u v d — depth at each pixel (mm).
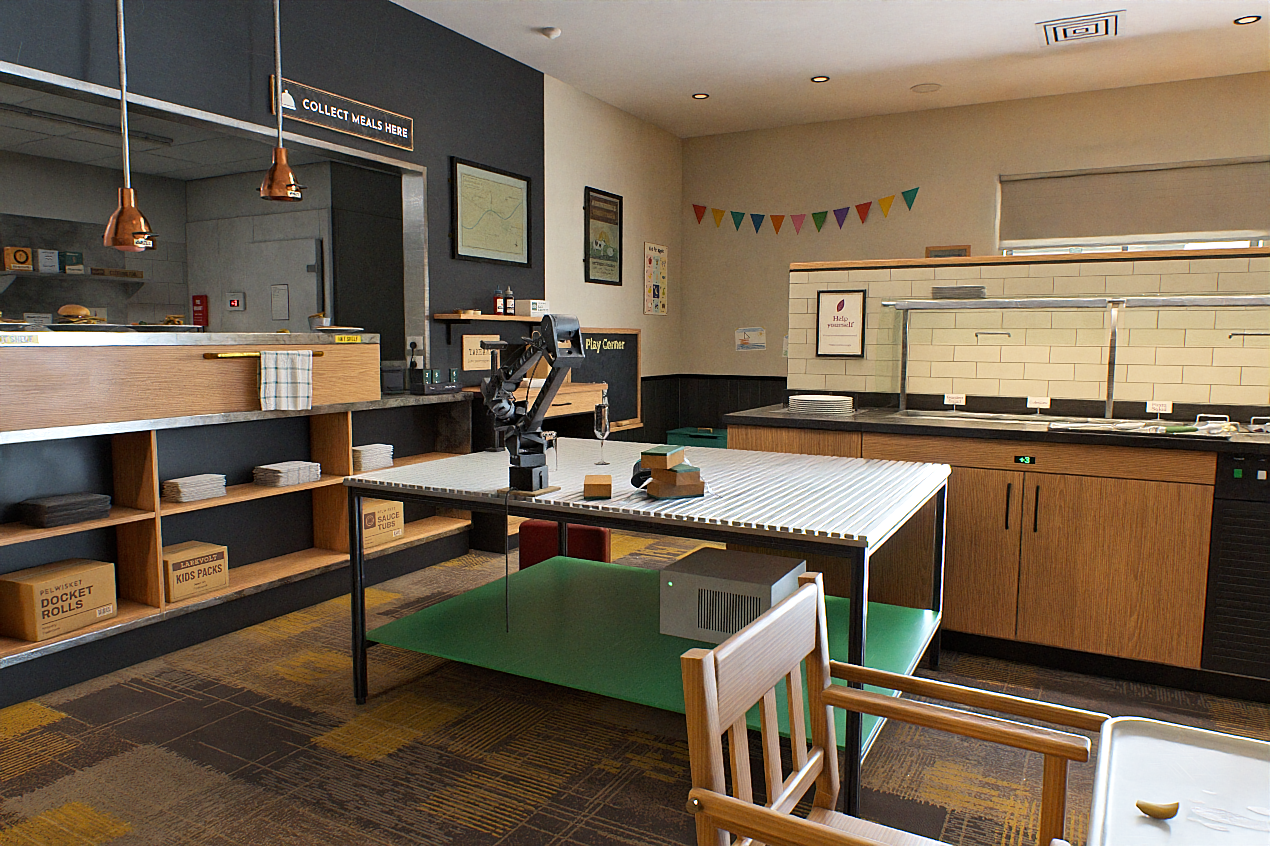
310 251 7250
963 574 3263
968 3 4520
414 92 4723
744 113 6785
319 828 2139
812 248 7157
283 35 3965
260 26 3856
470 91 5129
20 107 5496
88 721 2720
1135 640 2999
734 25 4869
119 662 3142
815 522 2167
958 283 3909
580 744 2593
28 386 2785
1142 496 2952
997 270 3825
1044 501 3105
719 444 7230
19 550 3030
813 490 2587
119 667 3143
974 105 6462
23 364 2768
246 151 6850
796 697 1119
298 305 7376
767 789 1039
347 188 7362
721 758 899
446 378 5078
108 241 3169
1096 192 6093
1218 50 5208
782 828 816
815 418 3520
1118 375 3629
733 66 5608
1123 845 793
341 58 4268
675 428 7831
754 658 987
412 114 4719
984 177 6471
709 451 3474
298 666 3192
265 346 3570
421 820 2178
